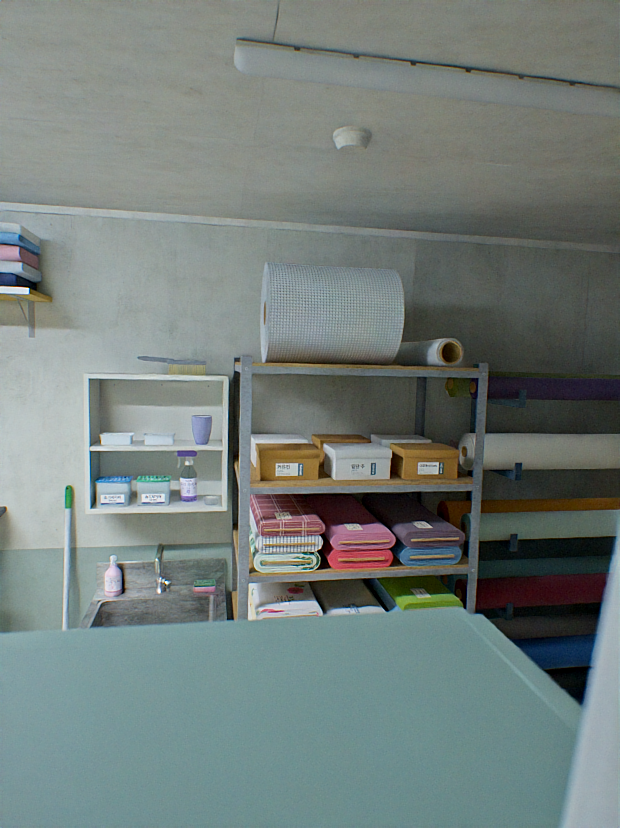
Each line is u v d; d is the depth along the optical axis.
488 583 2.390
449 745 0.189
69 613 2.452
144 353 2.401
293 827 0.154
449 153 1.607
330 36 1.049
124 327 2.376
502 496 2.770
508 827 0.156
